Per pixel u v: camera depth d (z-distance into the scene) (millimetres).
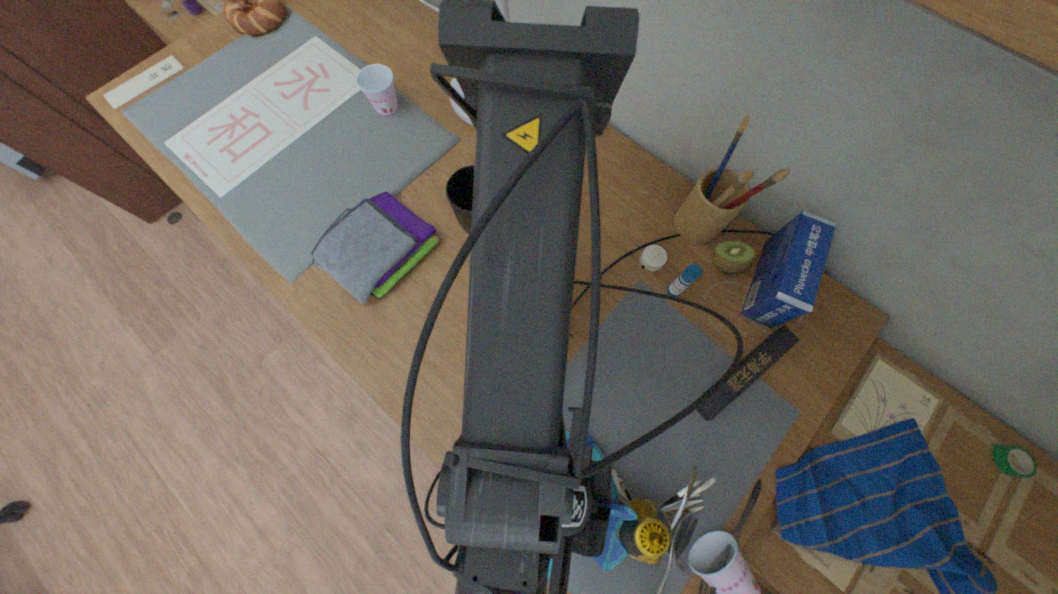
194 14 946
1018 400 548
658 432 211
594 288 167
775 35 431
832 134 464
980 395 585
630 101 638
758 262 595
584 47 161
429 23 763
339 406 1260
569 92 161
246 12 748
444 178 649
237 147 667
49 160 1145
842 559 504
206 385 1283
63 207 1500
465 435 196
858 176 478
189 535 1145
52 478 1195
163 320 1354
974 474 548
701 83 531
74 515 1162
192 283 1398
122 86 714
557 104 169
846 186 497
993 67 337
